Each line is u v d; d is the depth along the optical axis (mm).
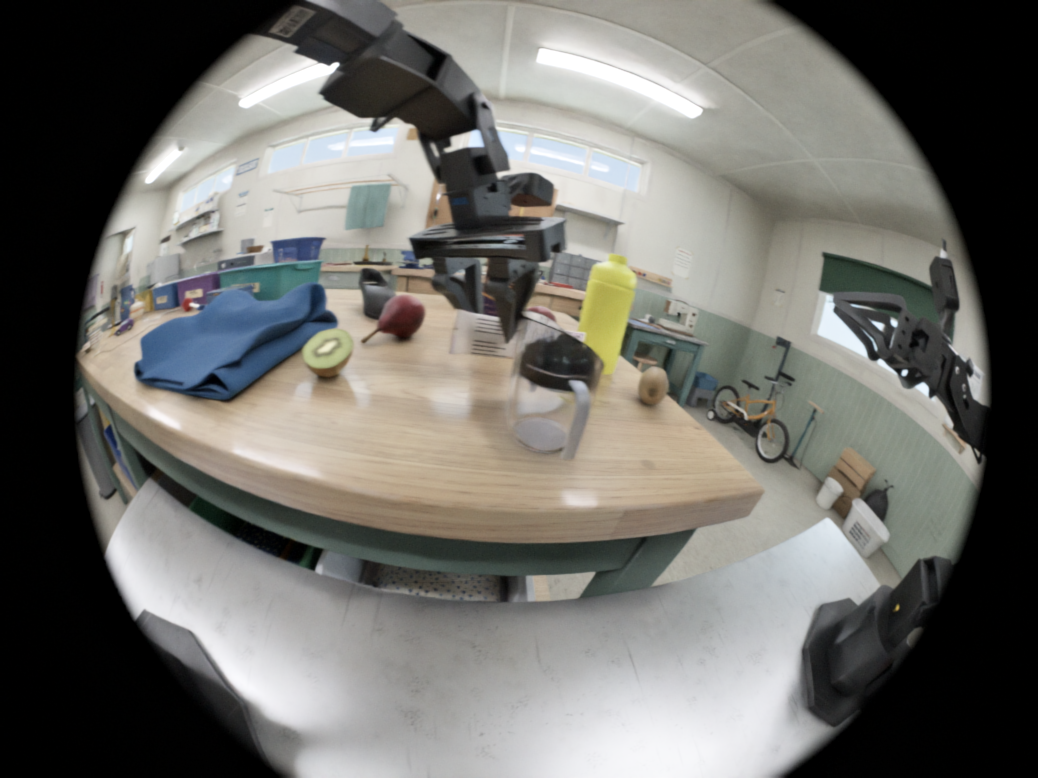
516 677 138
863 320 114
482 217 200
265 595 122
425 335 458
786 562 238
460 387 301
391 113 110
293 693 61
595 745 82
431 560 235
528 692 127
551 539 181
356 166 1761
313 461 153
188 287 442
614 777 50
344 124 1495
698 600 207
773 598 191
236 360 177
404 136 1721
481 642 161
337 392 239
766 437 2491
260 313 286
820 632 114
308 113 1242
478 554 235
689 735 74
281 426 172
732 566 245
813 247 1848
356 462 166
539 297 2027
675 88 999
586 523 178
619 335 416
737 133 1199
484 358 400
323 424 191
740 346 3060
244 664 53
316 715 55
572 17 534
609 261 389
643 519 187
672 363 2971
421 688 113
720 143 1470
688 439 284
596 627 185
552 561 254
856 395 1472
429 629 161
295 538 211
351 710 75
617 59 879
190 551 97
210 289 491
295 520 200
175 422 112
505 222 206
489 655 152
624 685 132
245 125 811
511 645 163
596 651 163
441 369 337
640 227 2368
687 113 1200
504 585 699
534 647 164
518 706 115
